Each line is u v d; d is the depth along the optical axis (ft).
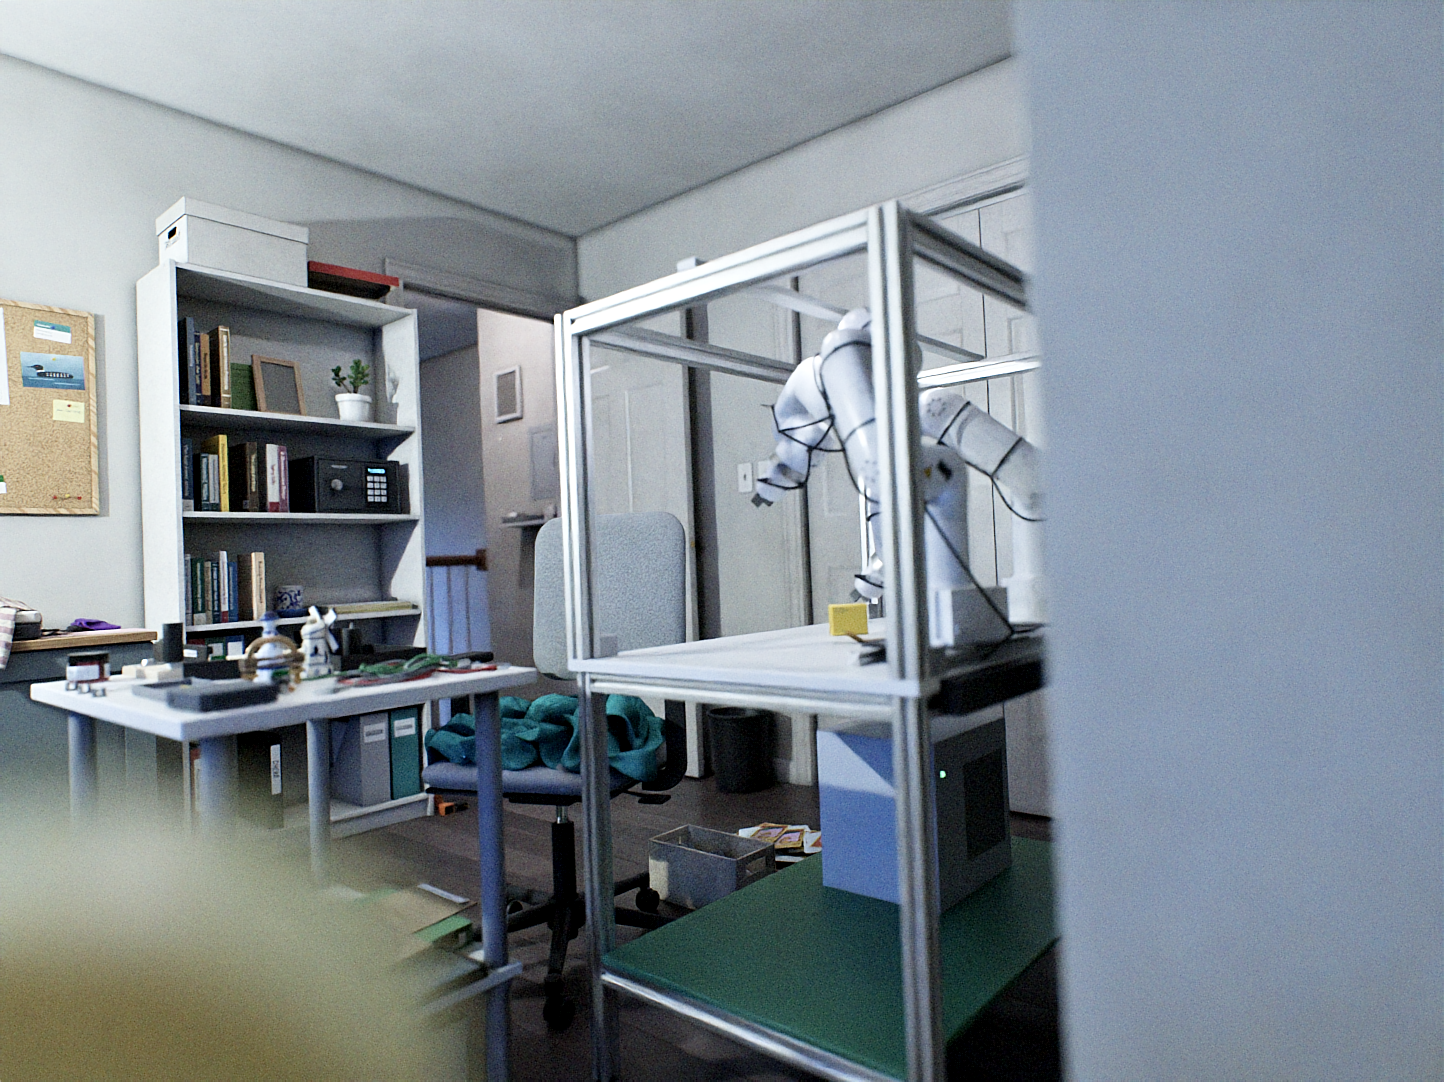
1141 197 1.683
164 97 9.372
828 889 5.550
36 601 8.494
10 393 8.385
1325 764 1.501
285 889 0.347
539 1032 5.418
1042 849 6.123
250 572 9.227
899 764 3.536
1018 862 5.888
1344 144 1.475
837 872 5.551
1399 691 1.435
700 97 9.823
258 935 0.312
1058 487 1.791
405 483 10.668
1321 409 1.500
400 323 10.706
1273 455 1.546
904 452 3.470
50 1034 0.229
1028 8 1.821
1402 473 1.429
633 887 7.060
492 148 10.805
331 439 10.676
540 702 6.293
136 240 9.274
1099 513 1.739
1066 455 1.780
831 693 3.747
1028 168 1.824
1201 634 1.623
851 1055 3.700
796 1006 4.115
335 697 3.986
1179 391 1.643
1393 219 1.434
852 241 3.617
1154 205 1.668
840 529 10.837
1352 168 1.468
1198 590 1.625
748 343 11.626
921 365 4.438
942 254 3.776
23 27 8.111
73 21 8.055
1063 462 1.784
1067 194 1.773
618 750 5.871
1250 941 1.577
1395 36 1.430
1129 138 1.696
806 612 11.062
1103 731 1.738
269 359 9.653
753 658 4.510
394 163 11.091
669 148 10.997
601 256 13.489
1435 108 1.398
